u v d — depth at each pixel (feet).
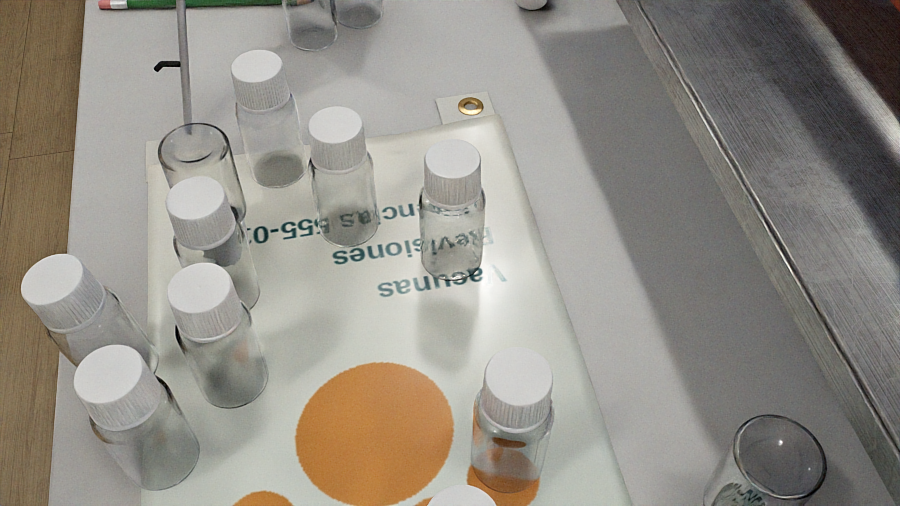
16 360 5.022
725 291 1.733
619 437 1.533
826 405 1.575
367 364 1.621
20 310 5.240
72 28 6.937
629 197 1.889
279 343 1.649
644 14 1.649
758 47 1.574
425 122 2.032
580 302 1.714
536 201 1.880
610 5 2.318
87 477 1.481
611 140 1.998
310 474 1.485
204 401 1.571
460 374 1.609
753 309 1.706
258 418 1.551
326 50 2.194
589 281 1.746
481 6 2.311
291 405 1.567
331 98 2.082
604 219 1.849
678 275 1.757
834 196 1.348
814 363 1.630
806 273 1.254
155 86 2.105
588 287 1.737
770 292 1.732
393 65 2.159
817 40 1.587
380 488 1.470
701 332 1.672
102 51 2.186
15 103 6.384
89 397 1.242
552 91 2.102
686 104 1.521
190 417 1.551
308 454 1.508
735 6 1.650
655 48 1.613
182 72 1.931
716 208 1.870
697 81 1.515
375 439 1.527
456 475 1.486
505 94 2.094
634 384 1.600
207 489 1.467
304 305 1.704
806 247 1.284
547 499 1.460
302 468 1.492
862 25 1.616
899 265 1.264
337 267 1.763
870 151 1.410
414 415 1.556
